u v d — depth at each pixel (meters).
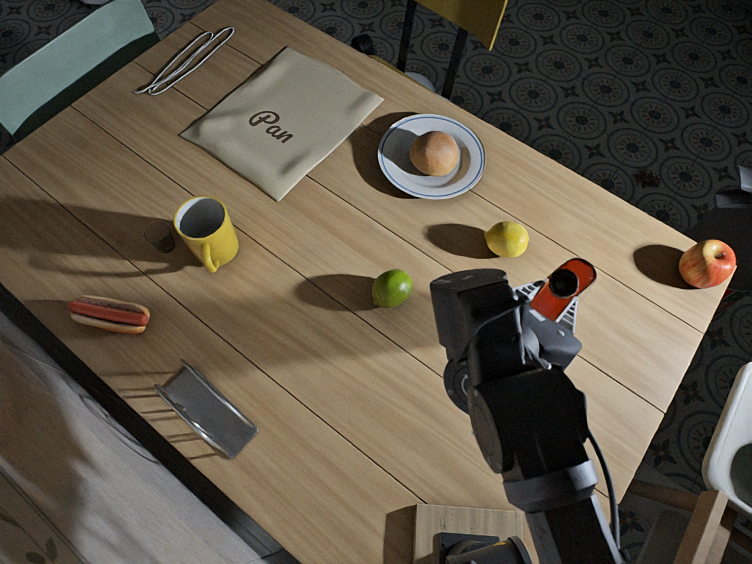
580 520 0.280
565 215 0.887
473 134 0.941
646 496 0.877
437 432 0.719
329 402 0.735
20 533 0.263
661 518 0.848
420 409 0.733
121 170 0.909
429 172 0.892
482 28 1.198
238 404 0.730
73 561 0.280
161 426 0.714
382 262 0.838
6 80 0.923
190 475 0.794
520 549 0.509
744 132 1.983
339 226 0.867
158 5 2.239
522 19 2.247
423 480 0.691
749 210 1.060
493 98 2.028
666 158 1.913
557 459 0.286
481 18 1.187
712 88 2.087
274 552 0.754
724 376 1.539
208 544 0.523
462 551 0.562
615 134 1.960
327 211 0.880
